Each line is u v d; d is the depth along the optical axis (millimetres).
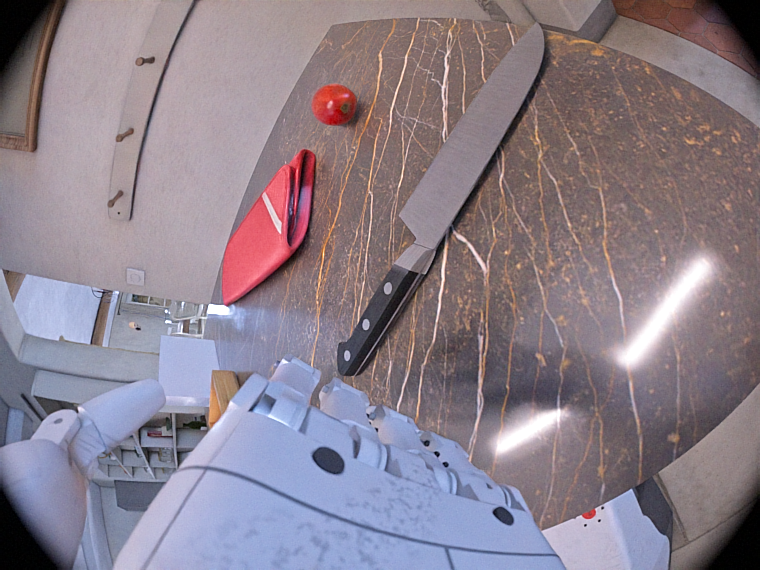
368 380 222
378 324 199
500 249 154
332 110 275
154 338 5424
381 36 303
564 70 126
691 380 69
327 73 420
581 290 117
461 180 170
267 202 386
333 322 272
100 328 3464
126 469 1964
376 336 205
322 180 340
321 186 339
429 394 176
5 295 649
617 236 105
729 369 55
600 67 107
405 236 215
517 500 59
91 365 1170
